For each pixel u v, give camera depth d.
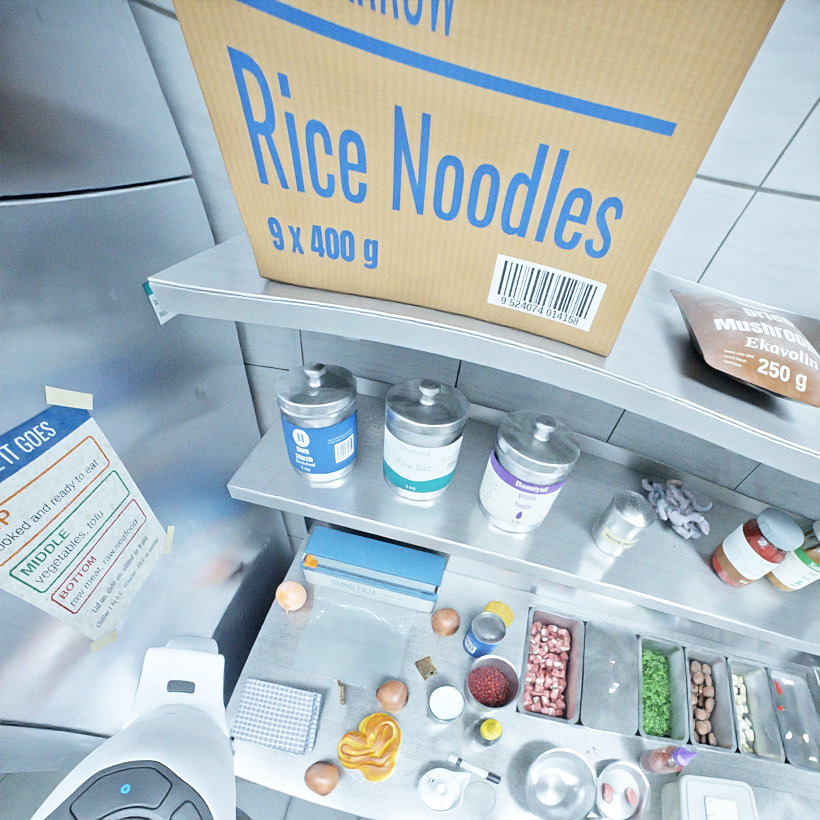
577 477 0.671
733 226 0.387
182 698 0.261
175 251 0.437
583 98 0.194
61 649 0.432
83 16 0.325
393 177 0.236
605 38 0.181
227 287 0.309
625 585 0.560
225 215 0.484
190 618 0.733
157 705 0.250
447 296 0.305
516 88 0.196
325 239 0.280
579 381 0.319
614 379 0.308
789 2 0.298
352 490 0.583
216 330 0.561
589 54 0.185
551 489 0.506
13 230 0.302
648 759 0.874
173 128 0.402
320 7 0.193
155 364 0.465
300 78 0.211
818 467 0.314
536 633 1.120
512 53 0.189
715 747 0.949
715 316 0.336
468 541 0.561
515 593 1.128
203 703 0.268
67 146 0.324
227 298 0.311
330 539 1.006
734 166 0.356
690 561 0.608
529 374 0.326
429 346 0.324
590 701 0.982
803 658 1.091
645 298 0.456
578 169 0.215
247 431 0.767
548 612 1.113
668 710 1.050
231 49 0.211
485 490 0.559
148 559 0.567
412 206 0.249
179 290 0.311
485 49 0.189
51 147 0.315
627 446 0.685
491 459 0.524
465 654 1.010
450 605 1.079
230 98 0.224
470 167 0.224
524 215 0.240
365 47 0.198
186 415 0.564
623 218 0.229
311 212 0.264
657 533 0.629
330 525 1.076
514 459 0.475
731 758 0.933
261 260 0.303
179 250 0.442
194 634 0.760
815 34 0.305
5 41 0.287
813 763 0.991
